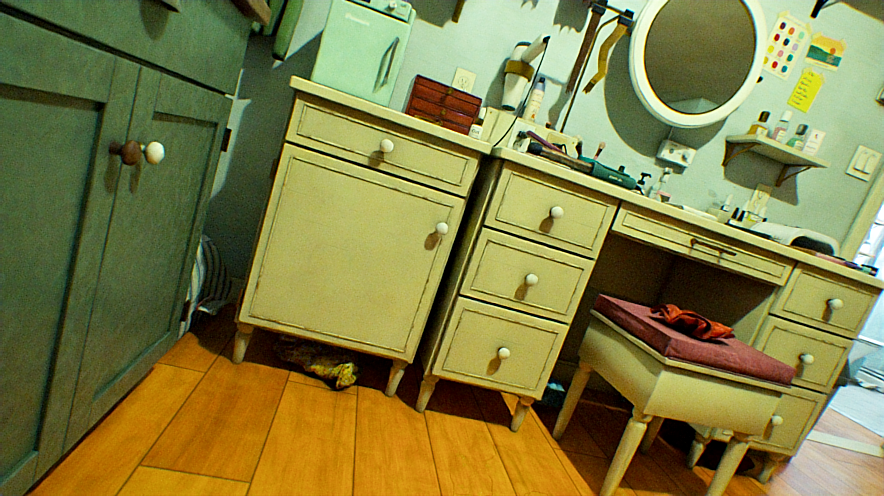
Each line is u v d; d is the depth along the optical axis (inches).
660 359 40.61
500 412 55.86
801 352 53.81
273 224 43.42
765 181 70.28
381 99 48.14
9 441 21.00
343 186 43.67
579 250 46.63
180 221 33.96
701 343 41.48
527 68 56.74
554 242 46.02
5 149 15.75
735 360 41.70
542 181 44.40
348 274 45.68
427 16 57.90
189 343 48.59
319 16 56.11
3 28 13.94
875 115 70.46
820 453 78.55
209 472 32.70
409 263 46.34
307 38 56.47
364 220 44.70
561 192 44.94
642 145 66.01
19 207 17.19
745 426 44.48
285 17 50.71
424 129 43.04
